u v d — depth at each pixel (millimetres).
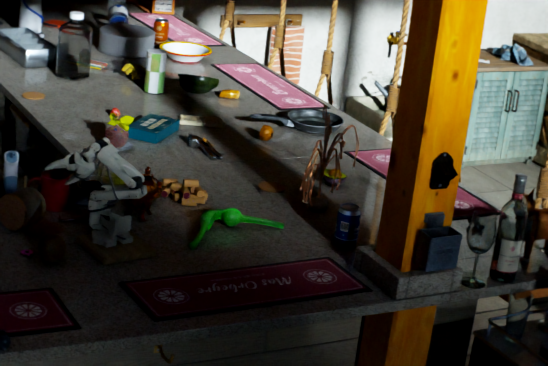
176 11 6414
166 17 5875
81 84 4702
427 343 3365
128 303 3014
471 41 3066
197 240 3379
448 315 3564
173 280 3157
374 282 3285
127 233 3331
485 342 3303
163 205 3640
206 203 3694
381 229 3301
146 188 3270
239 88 4884
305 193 3867
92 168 3293
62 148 4035
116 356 3071
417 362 3373
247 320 3003
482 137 7176
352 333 3412
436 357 3603
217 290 3132
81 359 3025
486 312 5416
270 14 6668
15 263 3150
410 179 3168
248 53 6707
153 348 3115
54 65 4909
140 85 4773
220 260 3318
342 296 3191
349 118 4671
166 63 5114
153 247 3348
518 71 7132
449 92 3089
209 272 3230
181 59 5131
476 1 3029
